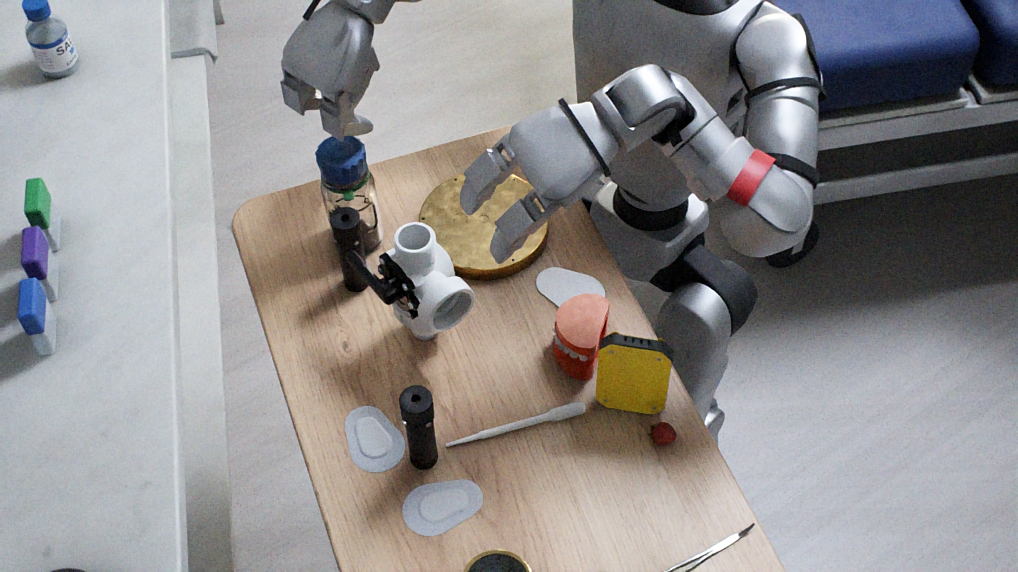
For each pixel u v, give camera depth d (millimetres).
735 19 1221
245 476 2192
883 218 2528
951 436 2218
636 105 1069
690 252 1554
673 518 1196
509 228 1098
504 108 2736
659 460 1234
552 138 1078
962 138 2303
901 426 2232
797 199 1117
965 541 2095
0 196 1401
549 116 1085
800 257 2444
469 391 1287
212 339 1980
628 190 1469
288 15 2935
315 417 1271
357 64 1207
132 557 1132
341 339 1329
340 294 1366
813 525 2117
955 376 2295
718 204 2557
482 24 2905
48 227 1320
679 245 1524
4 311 1303
